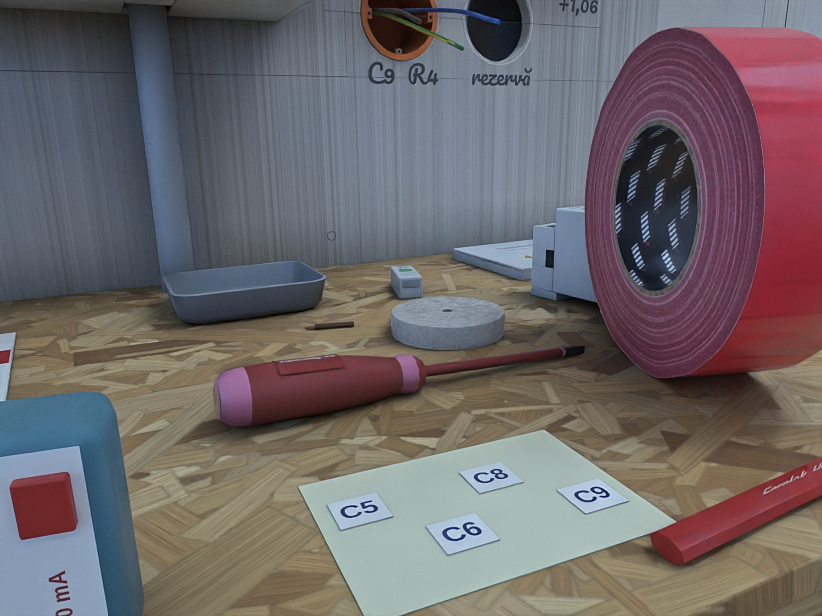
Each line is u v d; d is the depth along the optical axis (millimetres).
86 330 400
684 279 277
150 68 444
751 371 293
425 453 241
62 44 451
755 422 261
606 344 357
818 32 918
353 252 583
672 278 325
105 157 479
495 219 640
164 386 309
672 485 217
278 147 532
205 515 205
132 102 479
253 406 252
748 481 219
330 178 557
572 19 623
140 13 434
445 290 482
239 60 503
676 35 274
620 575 174
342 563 180
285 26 512
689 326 275
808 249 231
